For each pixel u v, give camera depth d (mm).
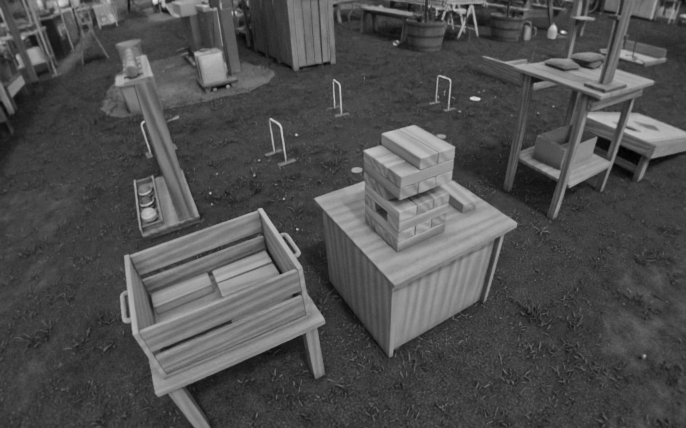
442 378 1245
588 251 1731
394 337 1305
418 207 1094
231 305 904
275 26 4533
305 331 1058
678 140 2326
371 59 4830
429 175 1049
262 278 1145
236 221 1151
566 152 1733
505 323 1420
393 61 4720
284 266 1104
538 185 2228
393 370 1280
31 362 1270
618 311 1424
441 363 1294
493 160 2492
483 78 4083
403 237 1128
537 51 5386
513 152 2032
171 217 1974
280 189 2257
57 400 1150
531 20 8289
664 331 1322
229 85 4023
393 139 1091
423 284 1221
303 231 1925
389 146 1111
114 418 1114
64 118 3651
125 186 2364
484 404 1157
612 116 2604
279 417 1144
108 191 2322
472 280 1396
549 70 1768
